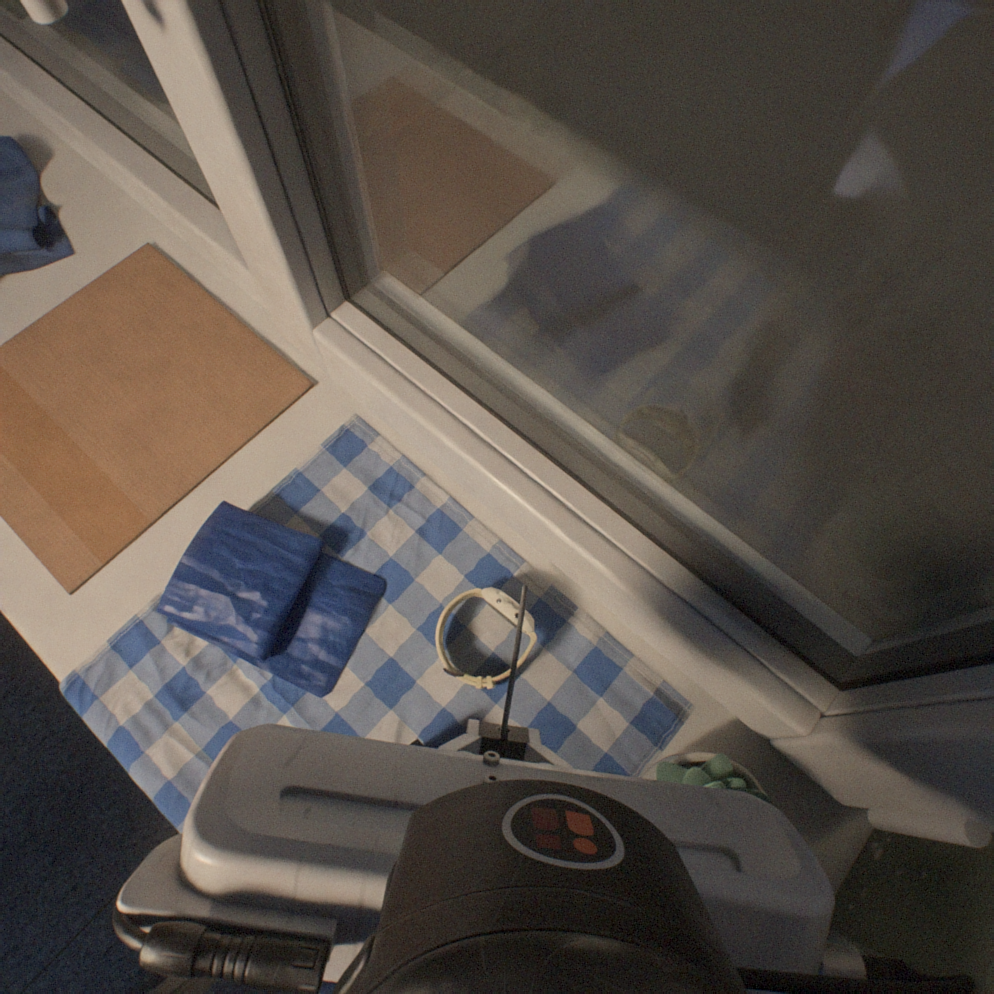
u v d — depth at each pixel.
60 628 0.469
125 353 0.556
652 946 0.091
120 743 0.439
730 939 0.164
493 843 0.111
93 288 0.582
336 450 0.529
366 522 0.506
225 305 0.583
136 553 0.492
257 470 0.521
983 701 0.245
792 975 0.142
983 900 0.311
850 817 0.434
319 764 0.209
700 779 0.369
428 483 0.519
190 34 0.267
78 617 0.473
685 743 0.450
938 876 0.349
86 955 1.173
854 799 0.376
